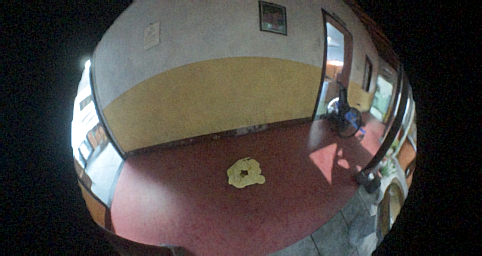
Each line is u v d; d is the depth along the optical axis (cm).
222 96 111.2
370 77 145.8
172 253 26.7
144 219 48.6
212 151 126.6
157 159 113.3
